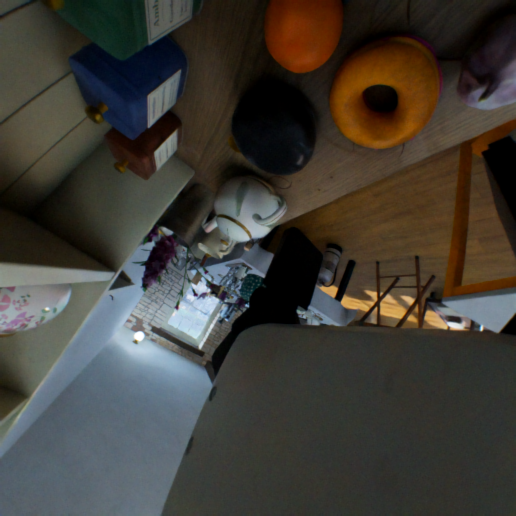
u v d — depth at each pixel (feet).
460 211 1.902
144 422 7.723
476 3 0.383
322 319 7.050
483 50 0.383
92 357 9.454
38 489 3.773
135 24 0.485
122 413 7.489
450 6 0.406
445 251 4.805
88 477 4.590
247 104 0.725
